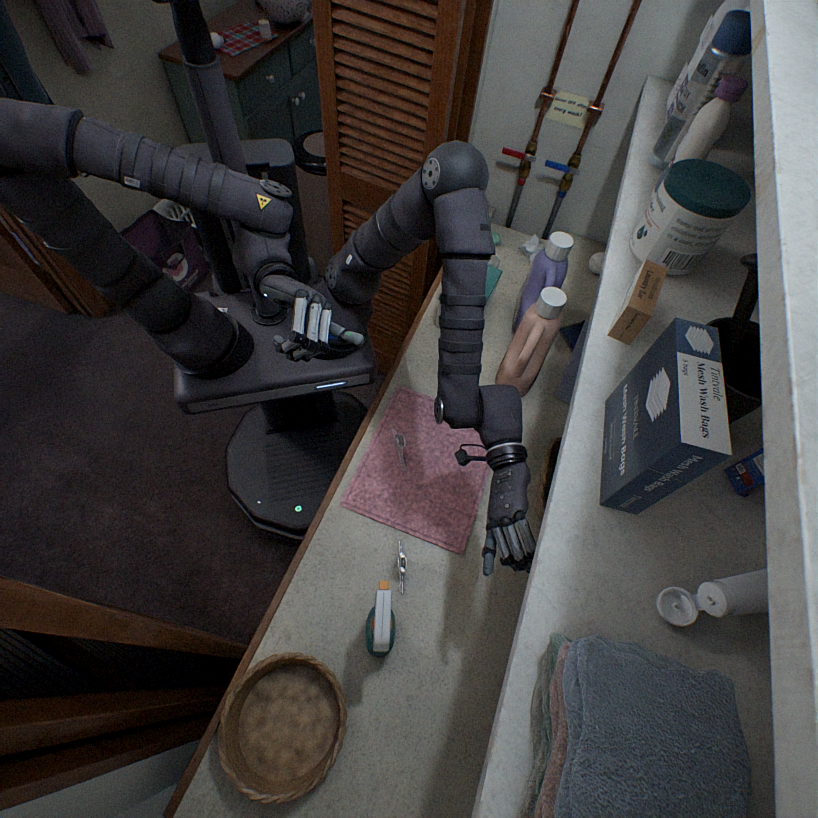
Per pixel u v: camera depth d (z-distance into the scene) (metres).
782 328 0.218
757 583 0.475
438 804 0.765
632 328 0.650
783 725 0.143
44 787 0.482
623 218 0.829
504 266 1.432
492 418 0.738
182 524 1.830
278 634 0.872
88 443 1.966
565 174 1.364
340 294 0.955
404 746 0.801
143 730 0.756
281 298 0.625
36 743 0.495
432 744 0.805
